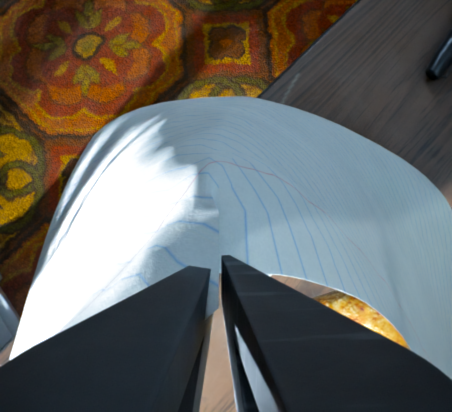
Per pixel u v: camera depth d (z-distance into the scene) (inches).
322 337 3.90
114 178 11.03
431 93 21.69
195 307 4.48
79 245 9.98
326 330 4.00
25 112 52.55
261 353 3.77
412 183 18.44
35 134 52.13
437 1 22.51
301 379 3.39
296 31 54.55
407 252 15.28
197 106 13.96
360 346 3.75
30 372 3.40
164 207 6.48
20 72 53.36
